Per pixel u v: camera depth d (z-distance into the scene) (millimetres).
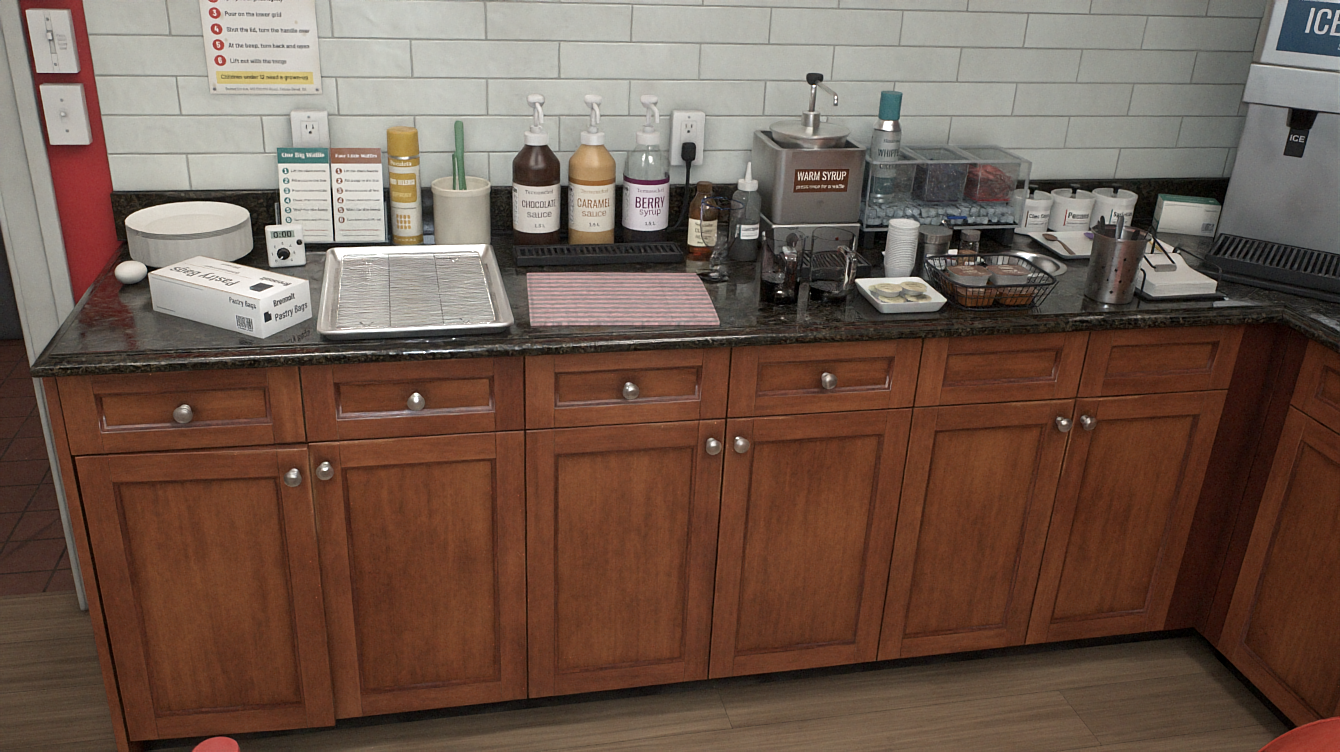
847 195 2392
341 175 2323
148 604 2035
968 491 2331
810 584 2343
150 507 1957
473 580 2164
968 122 2647
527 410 2032
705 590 2282
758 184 2465
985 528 2381
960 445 2278
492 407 2018
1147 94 2716
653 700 2467
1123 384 2293
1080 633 2557
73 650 2536
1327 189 2463
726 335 2028
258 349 1871
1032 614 2501
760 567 2297
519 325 2004
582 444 2085
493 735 2347
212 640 2087
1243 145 2524
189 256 2146
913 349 2152
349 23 2272
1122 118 2728
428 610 2171
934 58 2564
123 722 2123
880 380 2174
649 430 2103
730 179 2580
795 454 2202
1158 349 2285
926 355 2164
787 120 2479
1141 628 2592
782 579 2322
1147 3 2620
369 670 2198
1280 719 2492
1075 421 2306
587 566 2207
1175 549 2512
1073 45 2624
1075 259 2506
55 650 2533
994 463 2315
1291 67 2290
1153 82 2706
